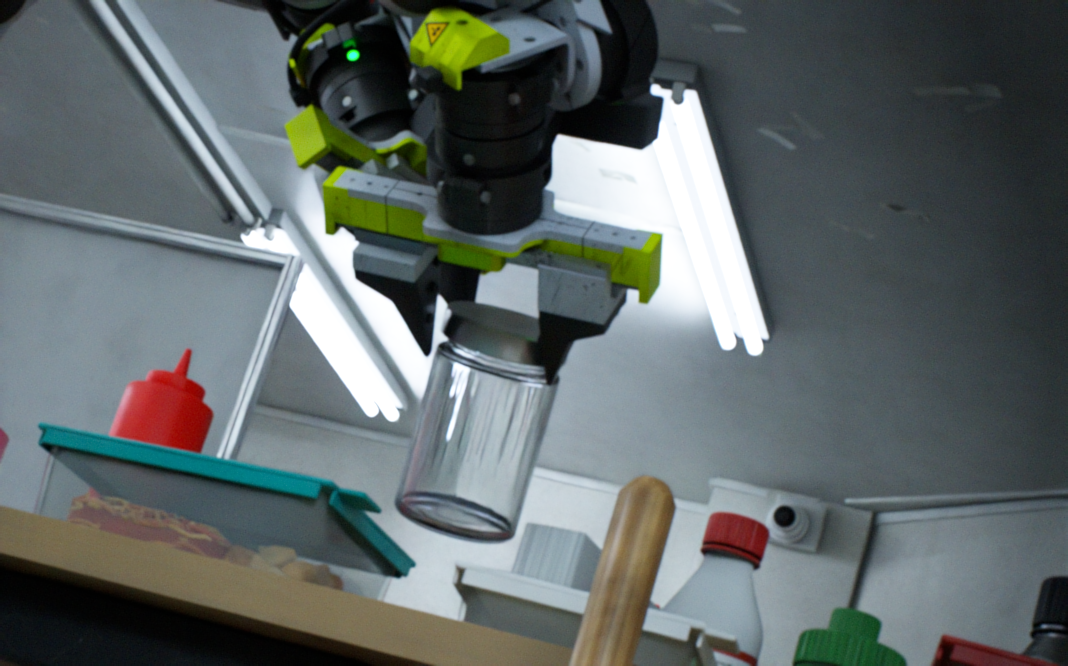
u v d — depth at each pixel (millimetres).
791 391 5932
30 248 4064
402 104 1477
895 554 6462
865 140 4574
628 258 1280
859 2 4112
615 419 6558
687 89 4523
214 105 5430
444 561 7160
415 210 1327
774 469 6519
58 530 1137
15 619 1161
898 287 5152
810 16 4209
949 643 1083
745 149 4774
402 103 1477
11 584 1168
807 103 4511
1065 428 5585
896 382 5657
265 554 1207
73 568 1127
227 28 5027
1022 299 5008
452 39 1239
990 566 6128
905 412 5817
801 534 6535
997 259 4870
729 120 4679
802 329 5541
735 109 4628
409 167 1458
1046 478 5924
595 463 6980
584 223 1299
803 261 5186
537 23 1269
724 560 1345
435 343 6453
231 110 5425
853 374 5697
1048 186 4510
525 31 1262
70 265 4030
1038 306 5015
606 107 1335
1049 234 4692
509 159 1268
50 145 6000
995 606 6052
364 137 1472
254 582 1099
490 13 1281
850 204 4852
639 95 1301
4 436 1435
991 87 4236
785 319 5518
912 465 6144
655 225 5237
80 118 5766
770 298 5432
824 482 6486
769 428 6231
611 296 1299
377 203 1336
